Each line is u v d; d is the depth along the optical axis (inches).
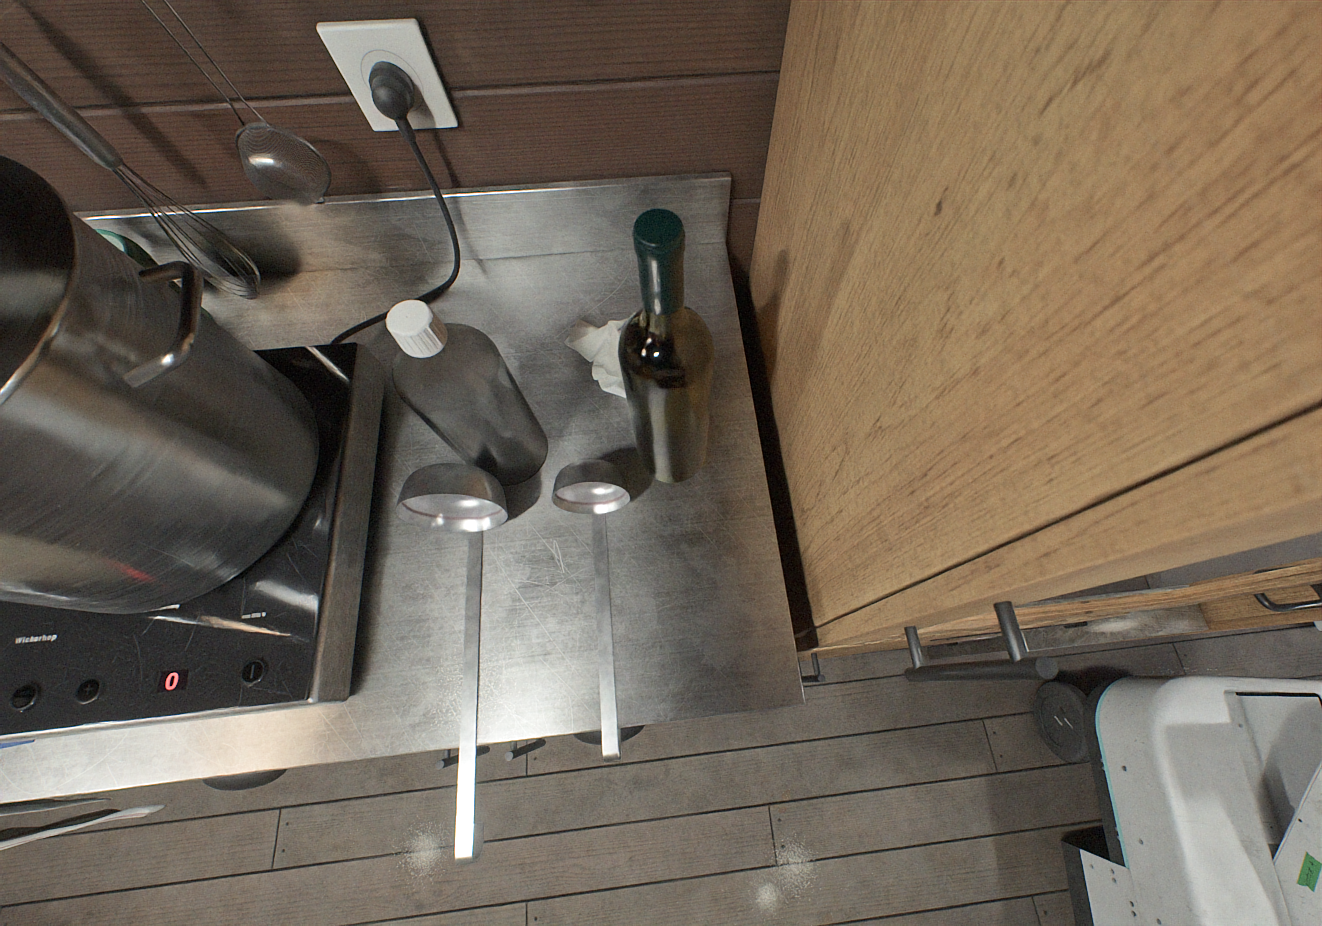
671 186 22.85
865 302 13.80
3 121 18.17
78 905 44.87
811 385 19.37
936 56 9.58
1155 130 5.71
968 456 9.83
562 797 48.45
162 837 46.75
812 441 19.97
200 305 12.49
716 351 23.80
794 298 20.47
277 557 17.58
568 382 23.07
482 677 18.66
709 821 48.01
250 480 15.64
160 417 12.87
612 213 23.80
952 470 10.43
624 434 22.21
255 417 15.70
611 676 18.67
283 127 19.35
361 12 16.48
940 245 10.06
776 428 25.98
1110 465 6.72
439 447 21.83
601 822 47.80
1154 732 37.89
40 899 45.00
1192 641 54.66
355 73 17.66
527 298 24.65
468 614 19.34
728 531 20.78
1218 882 34.40
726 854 47.12
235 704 15.95
